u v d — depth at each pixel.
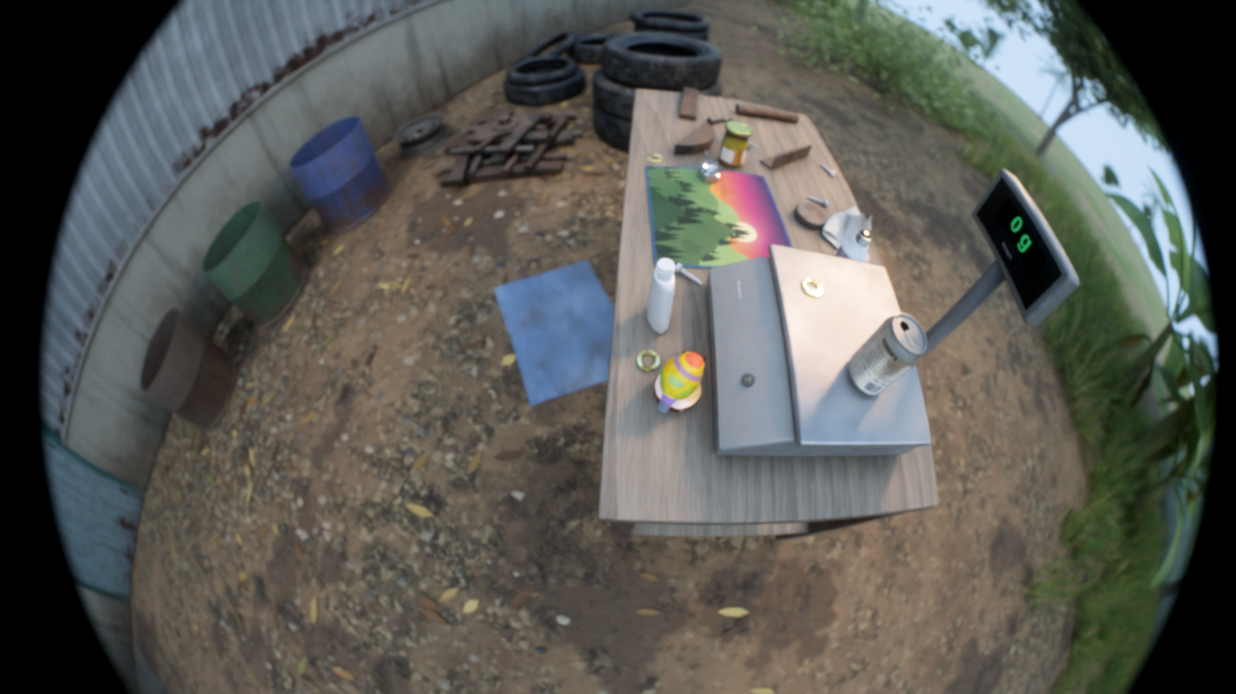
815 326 0.514
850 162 2.088
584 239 1.630
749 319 0.557
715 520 0.505
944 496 1.192
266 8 0.516
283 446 1.188
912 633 0.969
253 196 1.316
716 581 1.094
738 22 3.795
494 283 1.523
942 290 1.649
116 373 0.620
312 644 0.870
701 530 0.932
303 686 0.770
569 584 1.080
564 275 1.541
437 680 0.902
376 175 1.634
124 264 0.524
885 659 0.937
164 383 0.783
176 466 1.046
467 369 1.352
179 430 1.136
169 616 0.629
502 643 0.985
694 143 0.813
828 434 0.448
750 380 0.517
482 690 0.906
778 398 0.491
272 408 1.252
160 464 1.021
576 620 1.033
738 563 1.117
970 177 2.404
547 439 1.268
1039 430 1.314
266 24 0.617
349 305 1.477
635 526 0.934
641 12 1.938
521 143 1.806
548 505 1.180
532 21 2.391
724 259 0.689
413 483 1.181
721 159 0.809
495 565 1.091
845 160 2.090
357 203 1.599
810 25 4.588
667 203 0.748
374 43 1.403
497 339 1.415
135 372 0.792
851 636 0.992
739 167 0.825
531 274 1.543
